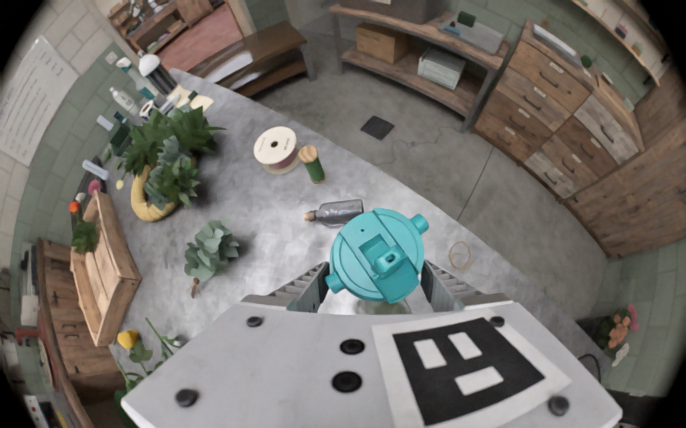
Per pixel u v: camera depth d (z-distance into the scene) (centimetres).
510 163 131.5
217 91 55.1
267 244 39.3
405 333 6.6
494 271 33.3
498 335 5.4
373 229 16.4
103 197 45.7
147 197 47.0
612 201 69.8
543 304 29.8
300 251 38.3
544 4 47.0
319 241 38.4
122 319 37.1
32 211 57.0
